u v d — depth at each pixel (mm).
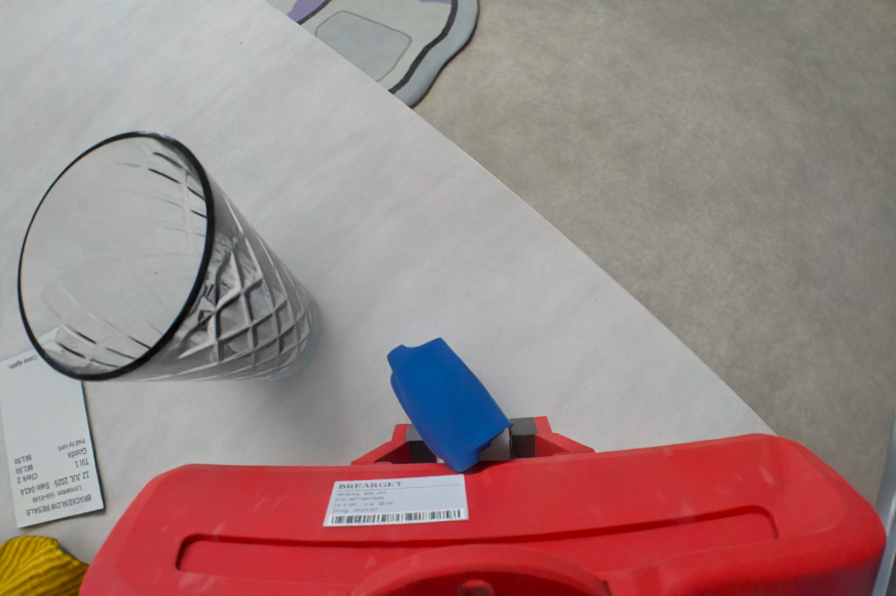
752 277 1151
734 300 1144
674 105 1261
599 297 265
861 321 1102
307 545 119
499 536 117
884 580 204
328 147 296
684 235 1186
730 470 131
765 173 1203
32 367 282
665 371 254
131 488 262
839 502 100
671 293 1160
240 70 315
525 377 260
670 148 1236
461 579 89
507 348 263
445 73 1329
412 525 123
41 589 226
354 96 302
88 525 259
